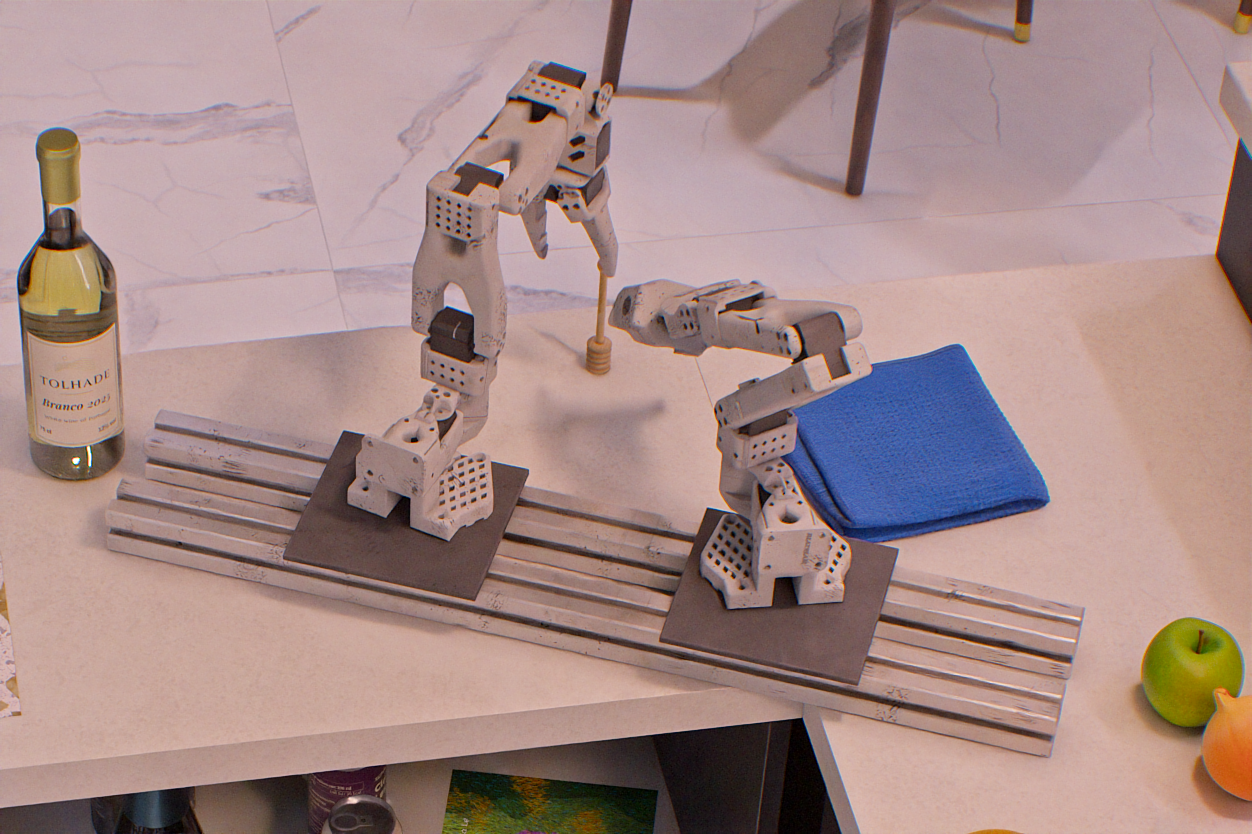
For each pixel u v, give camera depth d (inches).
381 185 176.89
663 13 187.59
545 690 102.60
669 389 111.78
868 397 110.38
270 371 112.16
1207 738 99.01
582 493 108.39
